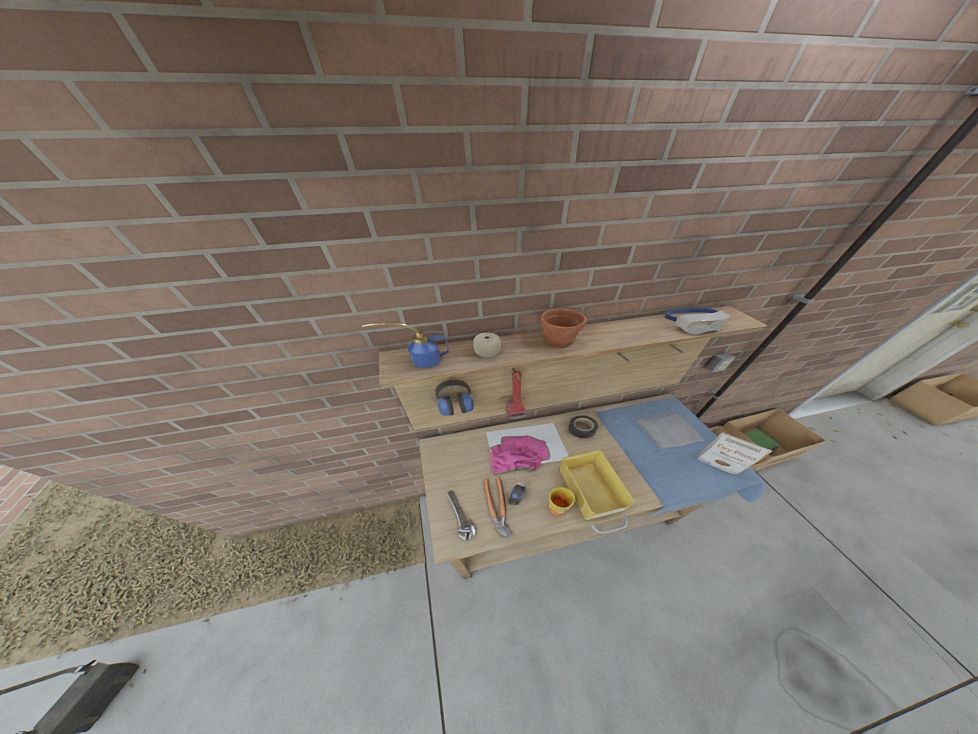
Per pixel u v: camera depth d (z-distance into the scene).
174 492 1.304
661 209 0.817
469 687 1.312
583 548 1.731
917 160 0.883
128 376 0.834
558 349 0.968
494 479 1.237
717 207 0.851
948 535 1.774
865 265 1.198
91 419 0.915
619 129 0.652
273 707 1.270
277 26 0.451
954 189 1.001
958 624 1.465
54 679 1.337
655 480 1.229
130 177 0.538
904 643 1.414
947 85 0.739
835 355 1.771
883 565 1.658
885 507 1.902
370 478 1.618
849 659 1.373
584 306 1.023
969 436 2.317
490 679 1.330
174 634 1.451
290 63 0.481
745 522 1.837
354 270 0.754
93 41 0.425
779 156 0.779
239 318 0.780
